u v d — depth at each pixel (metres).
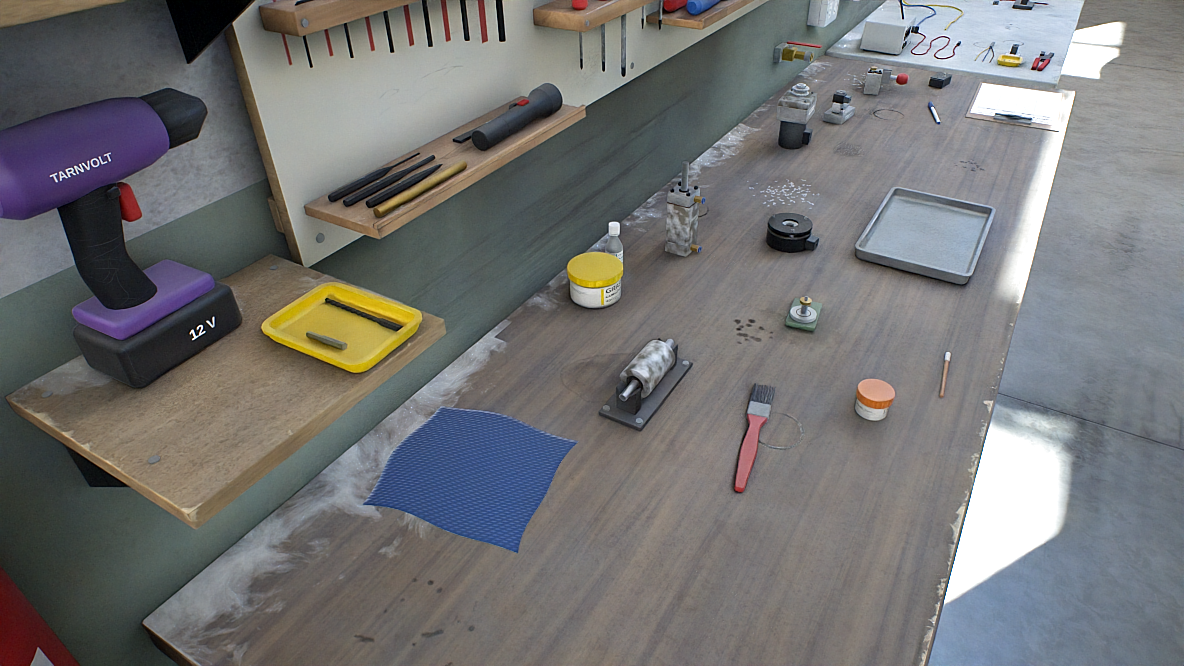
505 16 0.992
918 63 2.373
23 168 0.513
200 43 0.651
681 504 0.935
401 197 0.790
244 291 0.756
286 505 0.941
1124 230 3.311
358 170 0.852
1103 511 2.047
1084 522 2.017
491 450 1.013
